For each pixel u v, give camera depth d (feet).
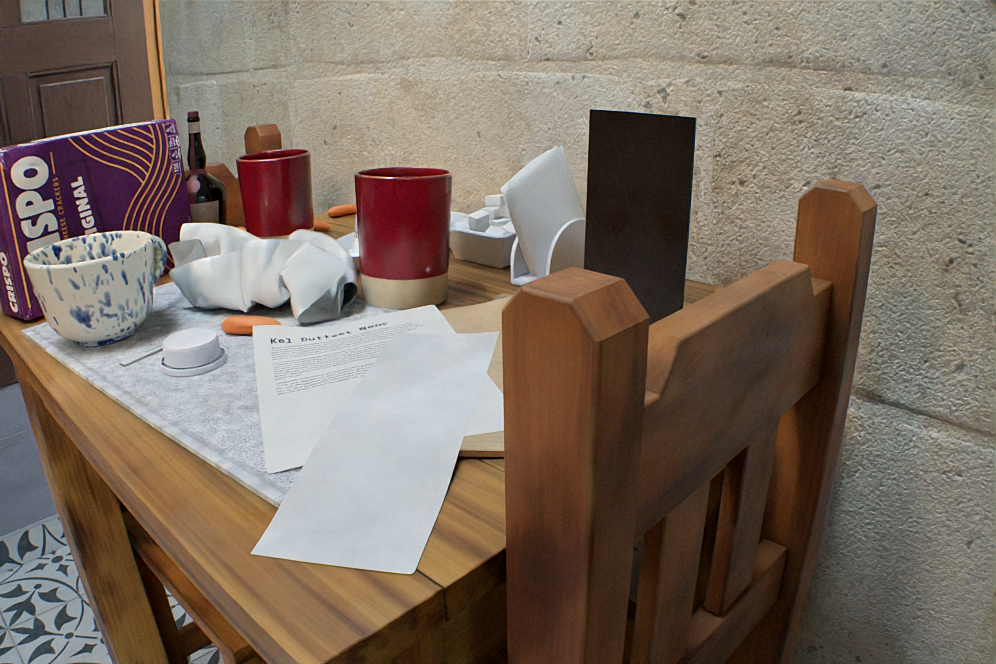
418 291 2.041
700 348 1.115
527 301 0.874
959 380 1.829
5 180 1.930
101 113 7.127
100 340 1.823
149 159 2.339
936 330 1.844
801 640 2.426
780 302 1.320
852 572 2.218
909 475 2.004
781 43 1.927
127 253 1.759
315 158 3.695
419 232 1.983
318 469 1.267
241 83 4.035
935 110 1.687
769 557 1.759
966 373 1.810
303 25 3.464
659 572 1.258
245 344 1.841
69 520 2.508
